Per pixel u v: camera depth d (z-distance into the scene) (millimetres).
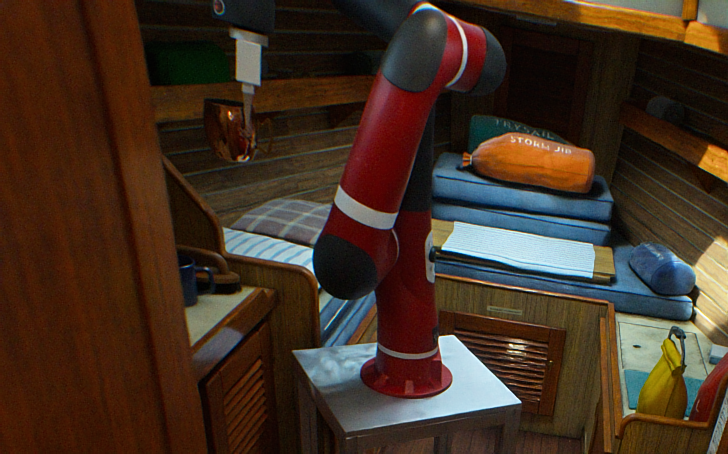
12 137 470
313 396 1652
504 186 2909
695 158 2468
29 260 494
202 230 1645
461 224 2893
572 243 2920
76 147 526
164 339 669
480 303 2711
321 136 2643
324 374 1666
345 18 2593
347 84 2391
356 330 2176
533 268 2677
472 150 3073
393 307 1570
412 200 1462
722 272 2655
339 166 2774
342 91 2380
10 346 487
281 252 1888
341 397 1594
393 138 1213
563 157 2852
